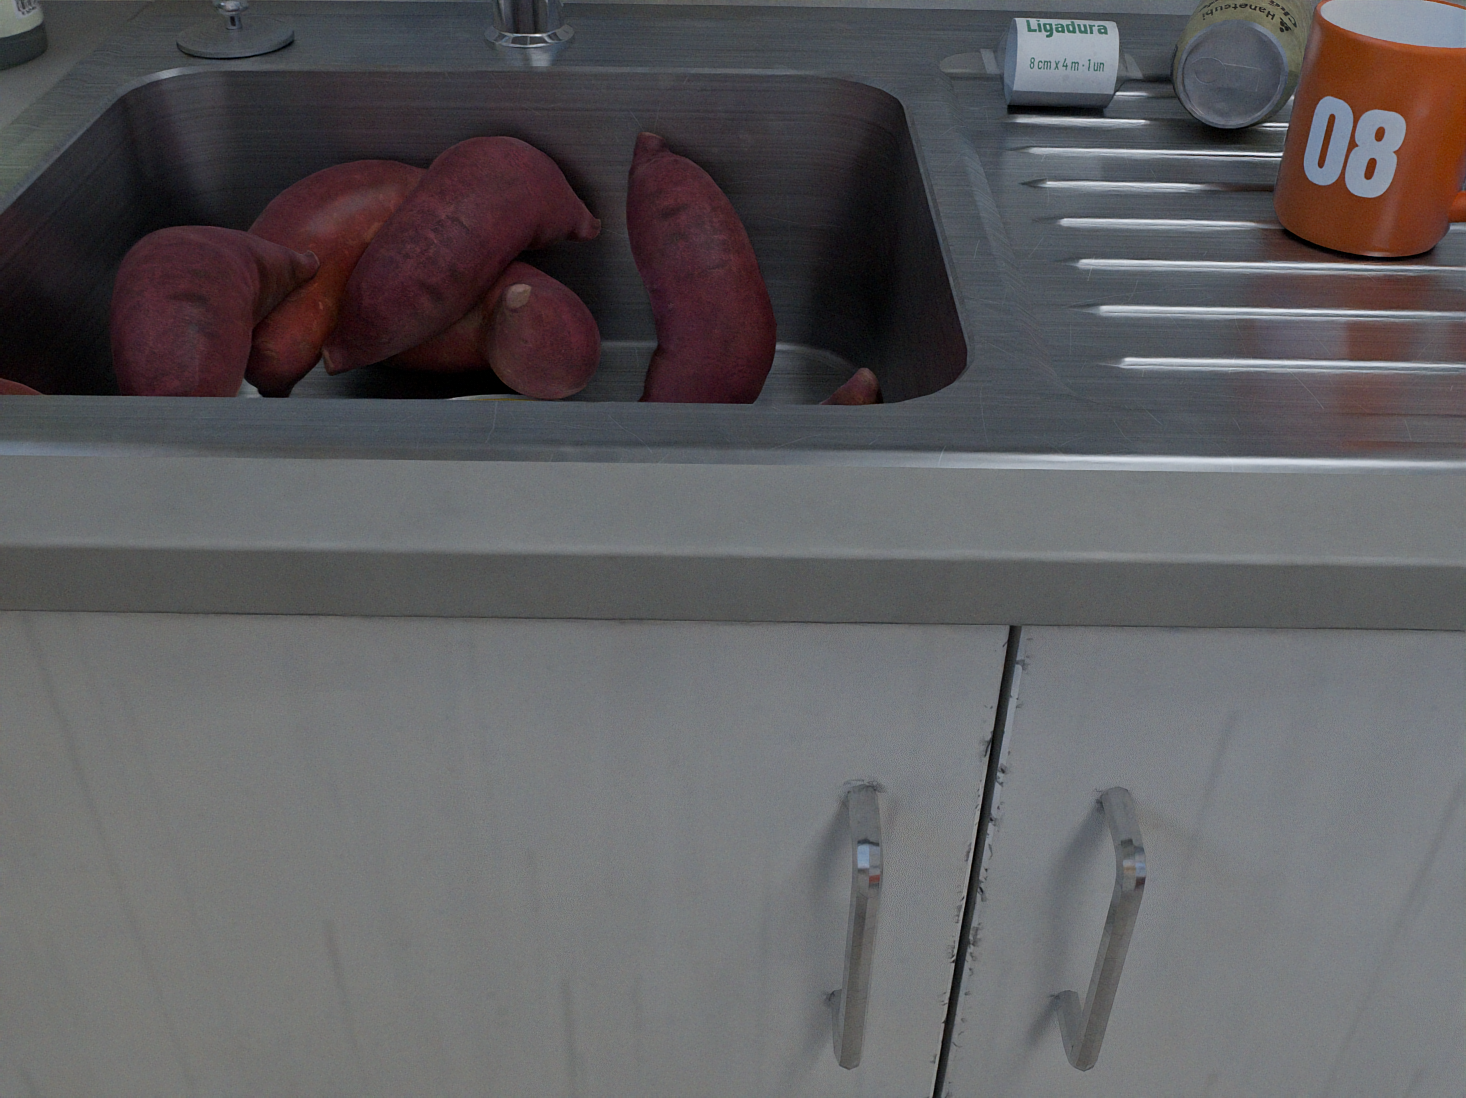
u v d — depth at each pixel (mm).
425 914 581
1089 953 594
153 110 820
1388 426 522
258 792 542
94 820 551
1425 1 652
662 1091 652
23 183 690
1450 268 642
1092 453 502
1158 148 751
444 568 464
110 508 473
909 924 584
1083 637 496
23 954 599
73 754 531
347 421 514
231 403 523
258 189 868
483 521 470
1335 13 653
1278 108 758
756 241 884
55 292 714
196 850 560
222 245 707
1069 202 698
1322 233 653
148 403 523
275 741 526
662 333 803
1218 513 480
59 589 469
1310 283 631
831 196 865
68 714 519
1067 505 482
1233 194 710
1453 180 633
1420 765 531
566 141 852
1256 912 579
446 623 493
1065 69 776
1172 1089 650
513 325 769
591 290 901
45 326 703
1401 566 462
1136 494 488
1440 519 479
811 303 903
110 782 539
